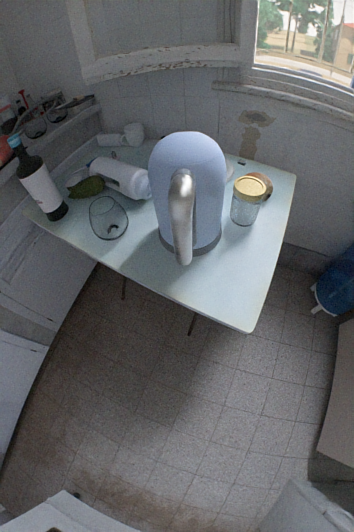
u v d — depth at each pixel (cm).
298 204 86.5
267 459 66.1
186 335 106.9
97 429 77.9
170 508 52.6
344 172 63.4
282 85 47.2
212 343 103.7
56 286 89.1
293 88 46.5
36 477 54.2
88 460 66.9
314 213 86.2
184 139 28.0
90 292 123.0
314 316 106.8
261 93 50.4
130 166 51.9
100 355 101.2
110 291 123.1
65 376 93.4
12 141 32.6
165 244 45.4
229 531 41.4
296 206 87.9
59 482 55.6
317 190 76.0
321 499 34.1
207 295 40.1
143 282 42.3
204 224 37.5
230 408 84.1
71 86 68.9
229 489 58.3
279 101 52.7
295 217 93.3
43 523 21.3
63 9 34.7
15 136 32.5
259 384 89.6
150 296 120.5
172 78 58.8
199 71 54.0
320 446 57.1
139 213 53.5
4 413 57.2
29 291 72.9
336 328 100.9
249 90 51.1
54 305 89.9
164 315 113.7
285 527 30.5
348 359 72.4
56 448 68.4
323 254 103.9
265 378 91.0
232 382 91.6
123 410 84.7
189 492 58.5
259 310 37.8
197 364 97.9
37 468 58.2
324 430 61.8
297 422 75.3
